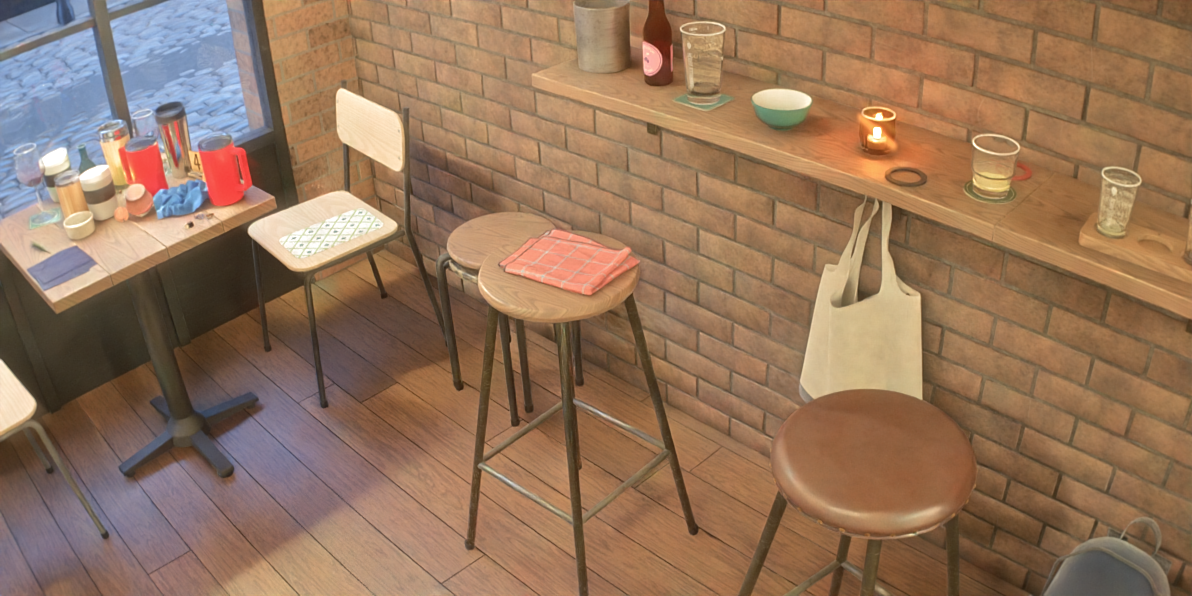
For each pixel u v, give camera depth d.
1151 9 1.429
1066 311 1.797
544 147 2.752
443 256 2.663
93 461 2.696
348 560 2.363
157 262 2.194
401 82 3.141
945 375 2.076
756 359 2.494
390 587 2.285
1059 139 1.664
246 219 2.345
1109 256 1.433
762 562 1.658
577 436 2.528
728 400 2.633
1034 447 1.969
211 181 2.329
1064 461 1.922
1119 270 1.396
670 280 2.604
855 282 2.149
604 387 2.919
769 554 2.321
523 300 1.903
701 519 2.439
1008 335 1.916
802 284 2.278
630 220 2.628
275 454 2.715
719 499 2.495
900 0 1.787
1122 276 1.390
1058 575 1.809
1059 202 1.591
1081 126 1.621
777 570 2.275
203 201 2.347
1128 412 1.764
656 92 2.075
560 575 2.304
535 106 2.713
